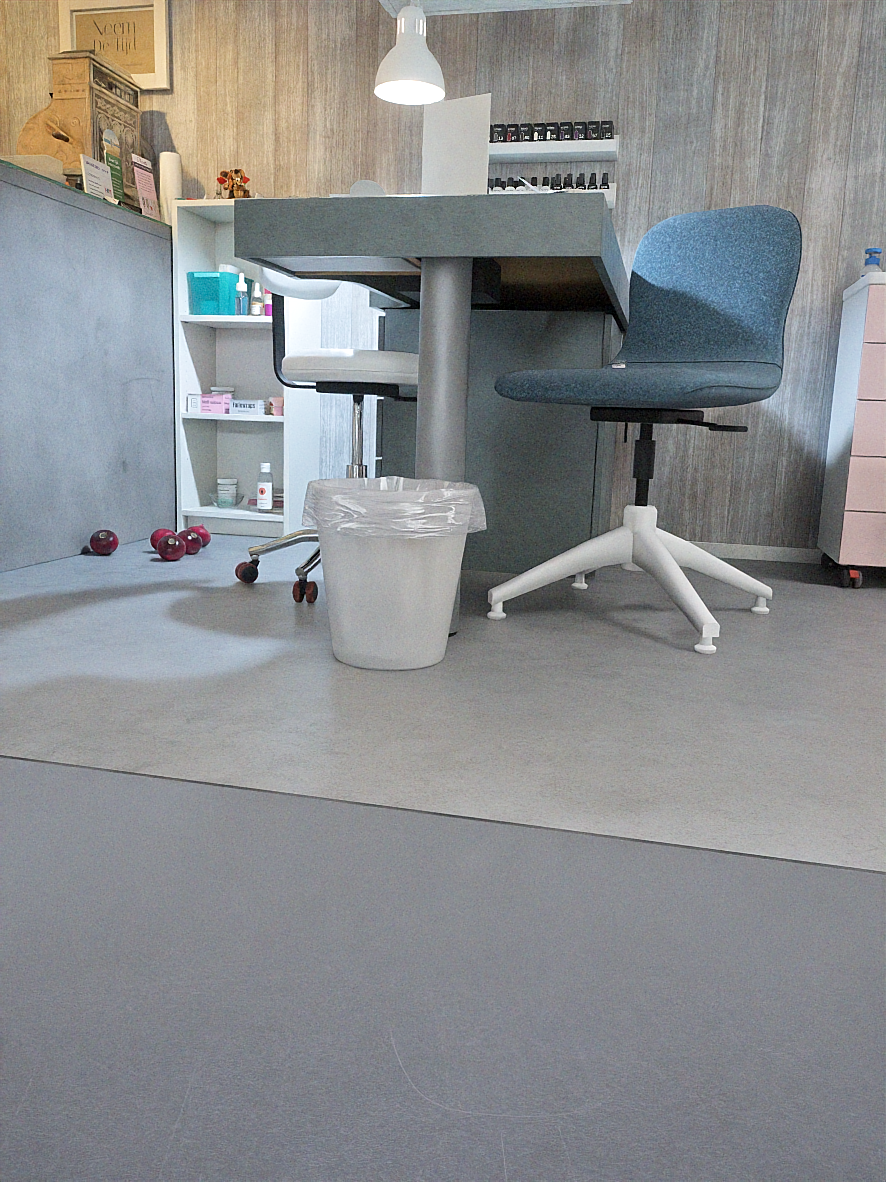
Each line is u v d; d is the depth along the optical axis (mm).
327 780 1107
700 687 1545
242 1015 668
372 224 1654
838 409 2690
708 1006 697
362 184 1772
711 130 2824
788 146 2784
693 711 1417
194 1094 590
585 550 2015
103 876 855
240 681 1489
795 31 2730
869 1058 646
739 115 2800
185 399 3099
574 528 2515
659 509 3045
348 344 3190
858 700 1503
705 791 1114
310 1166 537
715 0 2764
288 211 1685
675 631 1945
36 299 2378
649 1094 604
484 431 2527
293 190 3146
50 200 2403
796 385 2888
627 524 2036
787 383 2893
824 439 2896
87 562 2517
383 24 2990
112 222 2672
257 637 1773
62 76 2862
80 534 2633
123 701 1370
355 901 827
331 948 754
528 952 758
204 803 1018
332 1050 635
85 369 2599
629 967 742
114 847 911
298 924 787
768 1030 672
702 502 3010
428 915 808
